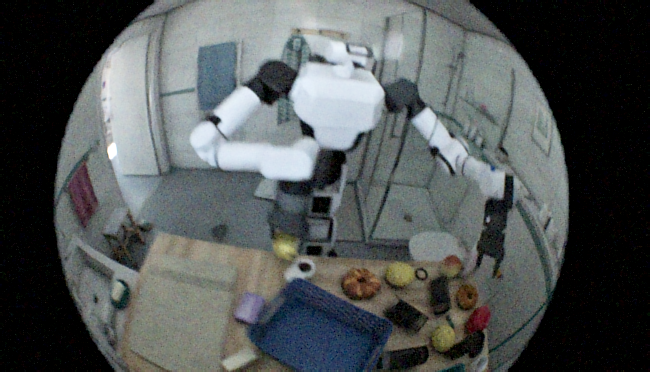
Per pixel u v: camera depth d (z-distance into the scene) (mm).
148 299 501
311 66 637
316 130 712
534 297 525
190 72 1792
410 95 631
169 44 1496
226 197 2257
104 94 3360
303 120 671
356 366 454
